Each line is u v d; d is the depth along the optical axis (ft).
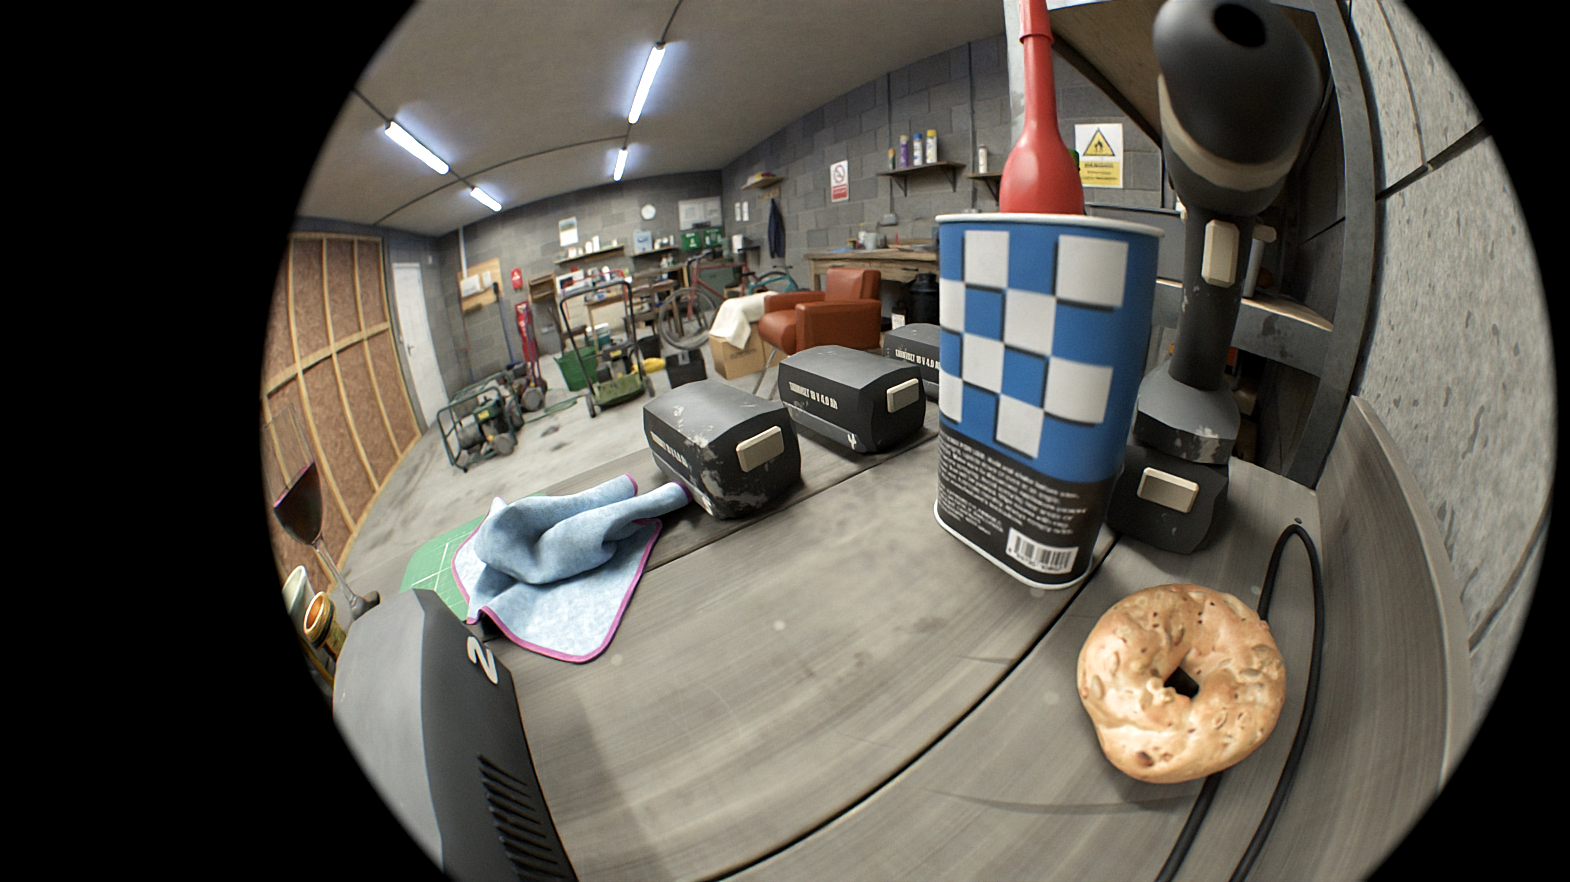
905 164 8.872
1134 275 0.372
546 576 0.508
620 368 8.422
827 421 1.017
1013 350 0.496
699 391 0.893
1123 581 0.587
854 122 10.096
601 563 0.580
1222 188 0.318
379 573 0.311
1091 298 0.394
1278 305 1.171
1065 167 0.402
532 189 10.156
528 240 12.499
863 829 0.273
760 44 5.827
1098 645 0.397
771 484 0.805
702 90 7.622
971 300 0.523
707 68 6.373
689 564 0.637
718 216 19.671
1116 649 0.375
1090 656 0.394
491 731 0.182
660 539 0.689
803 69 7.669
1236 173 0.253
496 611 0.379
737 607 0.561
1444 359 0.230
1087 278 0.387
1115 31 1.131
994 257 0.469
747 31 5.107
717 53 5.749
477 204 8.000
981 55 6.453
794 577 0.628
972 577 0.627
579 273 14.419
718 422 0.739
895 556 0.677
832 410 0.980
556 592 0.509
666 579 0.597
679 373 8.517
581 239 14.705
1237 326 1.039
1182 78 0.168
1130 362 0.421
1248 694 0.271
